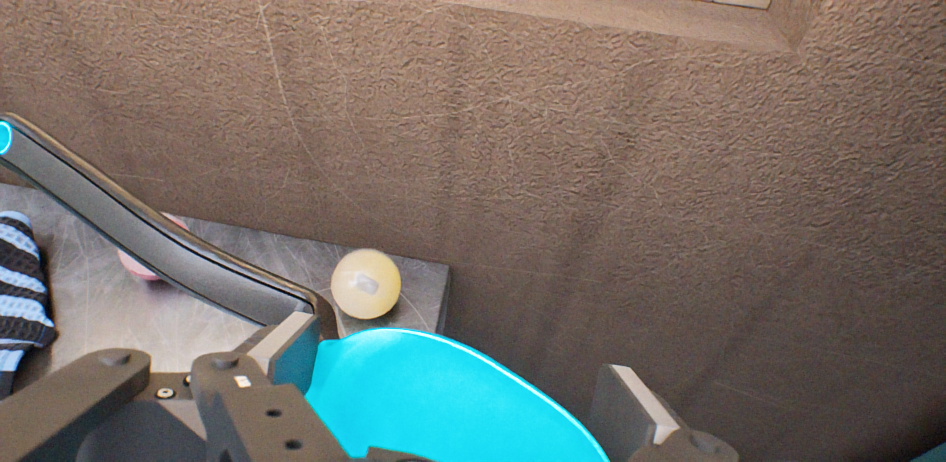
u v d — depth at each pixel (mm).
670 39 305
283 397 82
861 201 357
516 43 323
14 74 413
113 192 189
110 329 401
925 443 541
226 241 472
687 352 506
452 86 351
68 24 372
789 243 392
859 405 516
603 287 463
